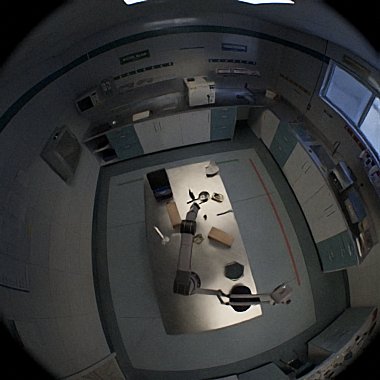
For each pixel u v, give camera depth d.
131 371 0.909
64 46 0.663
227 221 1.282
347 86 0.879
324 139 1.765
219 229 1.164
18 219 0.674
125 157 2.780
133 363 1.030
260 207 2.281
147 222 1.312
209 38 1.524
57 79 1.093
